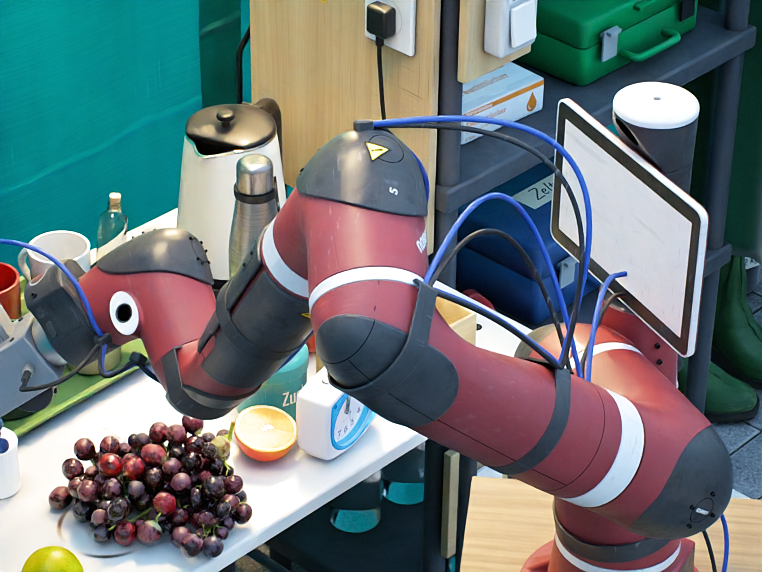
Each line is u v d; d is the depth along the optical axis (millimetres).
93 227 3236
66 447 2631
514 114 3063
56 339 2271
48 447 2630
